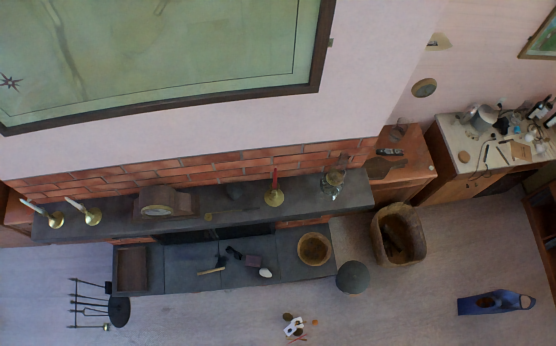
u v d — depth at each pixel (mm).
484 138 2178
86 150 1099
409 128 2342
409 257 2652
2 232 2267
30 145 1009
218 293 2571
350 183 1512
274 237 2374
